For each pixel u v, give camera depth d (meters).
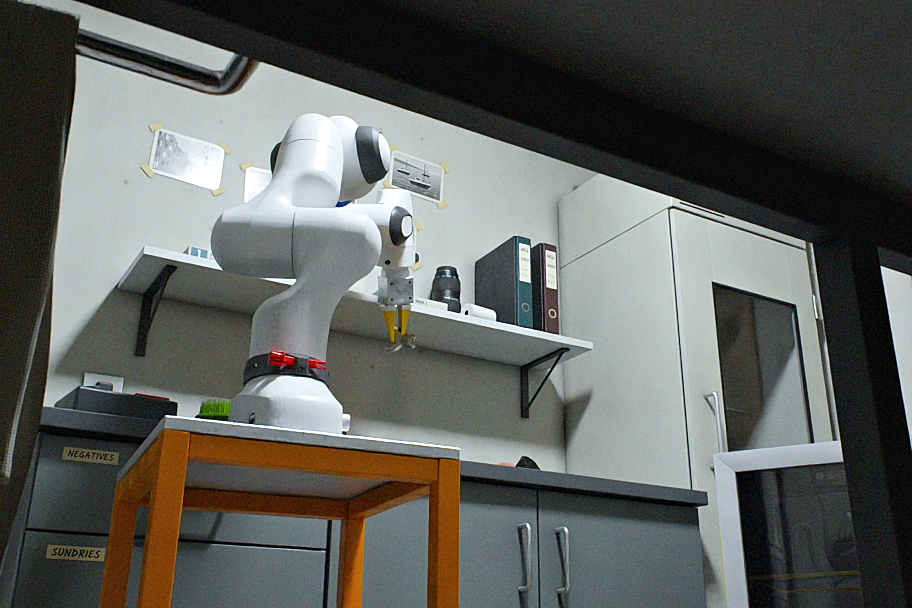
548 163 3.139
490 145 3.026
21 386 0.425
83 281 2.207
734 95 0.592
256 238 1.415
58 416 1.522
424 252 2.754
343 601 1.481
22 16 0.475
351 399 2.479
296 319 1.372
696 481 2.329
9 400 0.420
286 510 1.489
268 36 0.464
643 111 0.596
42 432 1.539
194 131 2.483
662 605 2.078
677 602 2.103
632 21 0.525
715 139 0.627
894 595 0.583
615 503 2.098
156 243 2.331
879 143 0.646
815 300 2.806
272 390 1.276
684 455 2.374
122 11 0.446
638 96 0.593
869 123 0.623
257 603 1.617
